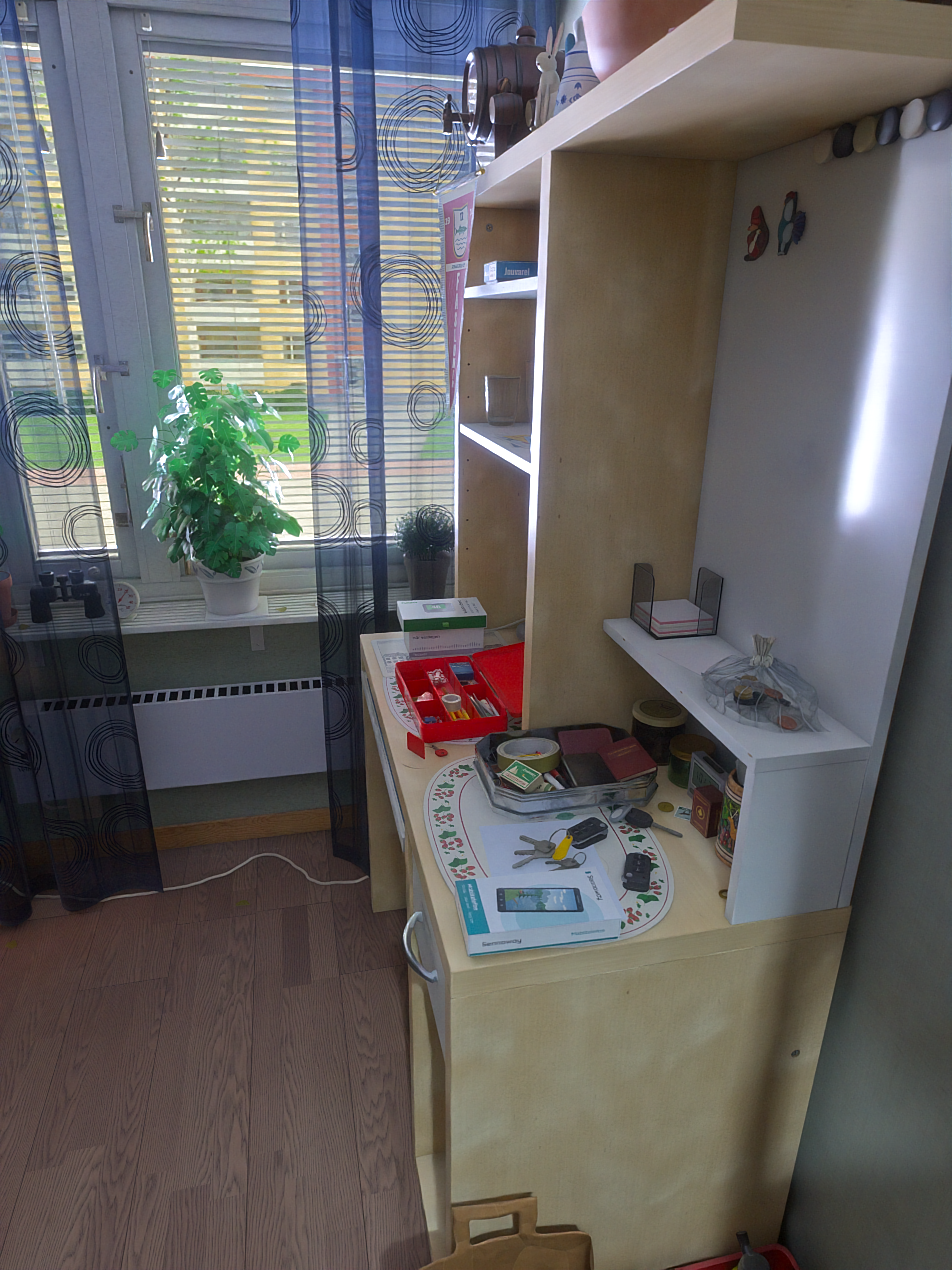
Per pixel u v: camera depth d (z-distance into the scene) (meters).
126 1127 1.516
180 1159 1.459
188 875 2.203
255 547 1.879
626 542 1.235
